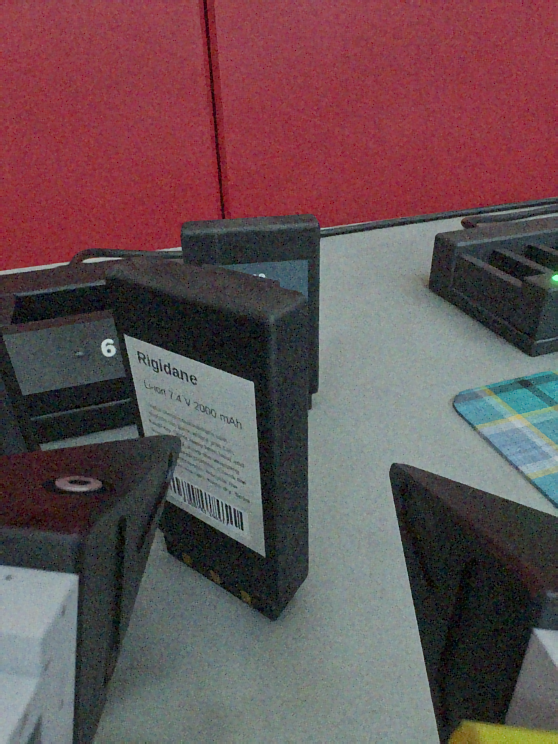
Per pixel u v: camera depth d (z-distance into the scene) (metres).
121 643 0.075
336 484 0.234
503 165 0.805
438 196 0.797
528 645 0.052
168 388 0.153
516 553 0.059
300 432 0.144
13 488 0.060
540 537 0.067
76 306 0.316
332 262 0.472
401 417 0.274
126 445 0.094
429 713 0.153
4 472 0.066
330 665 0.166
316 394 0.295
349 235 0.537
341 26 0.643
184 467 0.167
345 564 0.198
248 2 0.601
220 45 0.613
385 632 0.174
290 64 0.646
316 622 0.178
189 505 0.176
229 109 0.650
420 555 0.088
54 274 0.326
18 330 0.261
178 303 0.133
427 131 0.741
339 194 0.747
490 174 0.806
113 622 0.072
